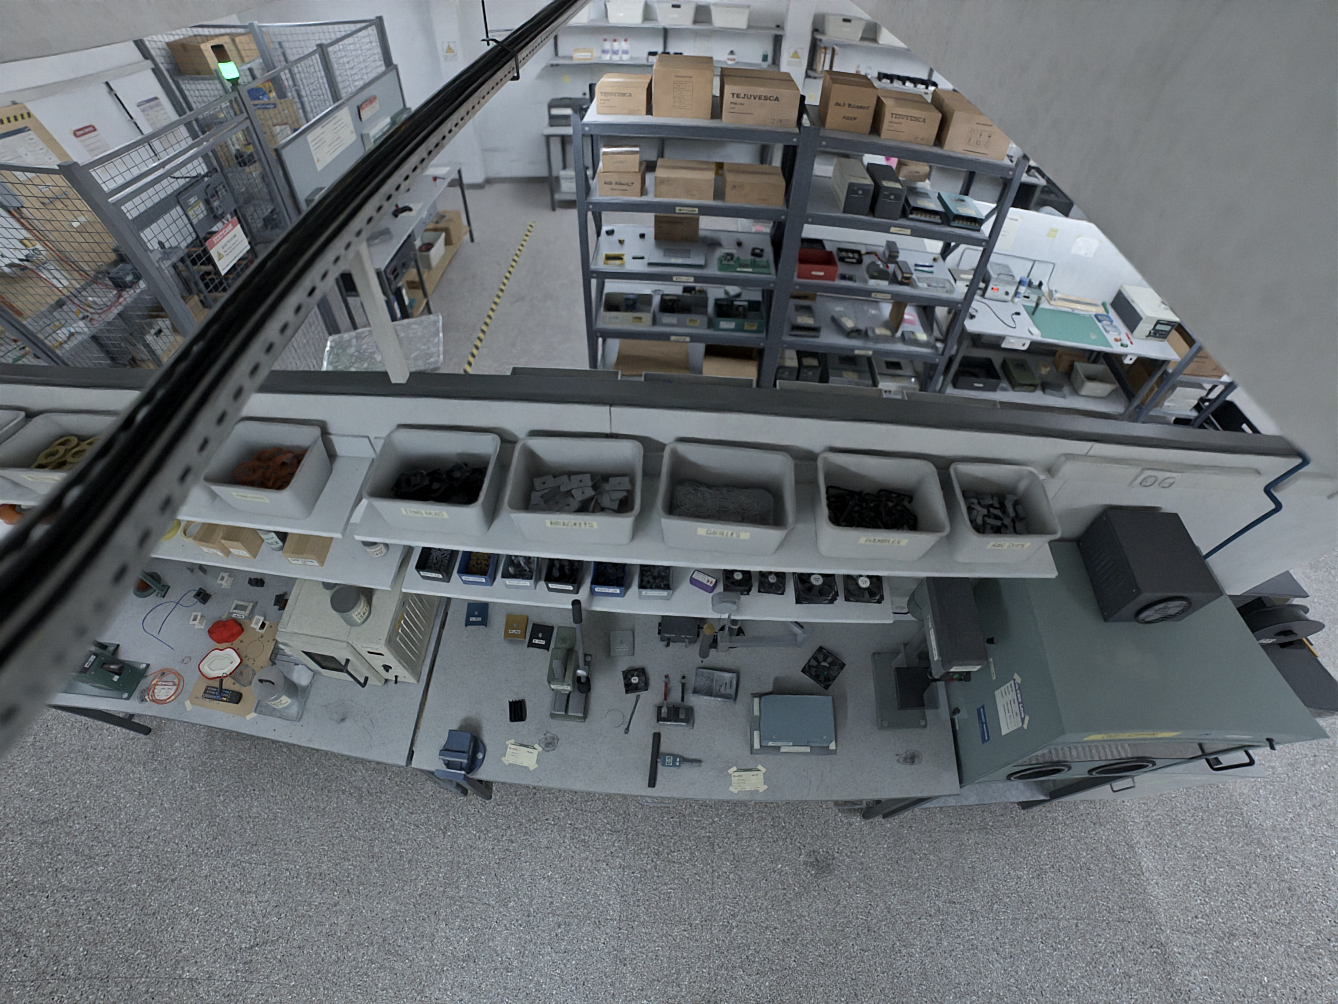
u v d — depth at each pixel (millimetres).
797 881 2344
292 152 3243
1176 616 1489
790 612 1757
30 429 1492
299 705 1927
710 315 3929
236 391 745
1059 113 1128
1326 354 617
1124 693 1409
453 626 2179
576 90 5646
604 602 1767
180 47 4308
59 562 583
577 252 5535
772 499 1569
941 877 2325
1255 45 722
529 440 1488
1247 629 1529
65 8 1843
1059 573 1667
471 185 6446
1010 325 3622
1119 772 1773
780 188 3046
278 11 5030
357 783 2544
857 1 2665
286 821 2392
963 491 1513
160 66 4363
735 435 1502
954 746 1957
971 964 2098
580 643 1759
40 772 2462
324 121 3513
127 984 2006
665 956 2140
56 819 2342
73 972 2032
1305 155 654
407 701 1979
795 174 2904
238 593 2203
